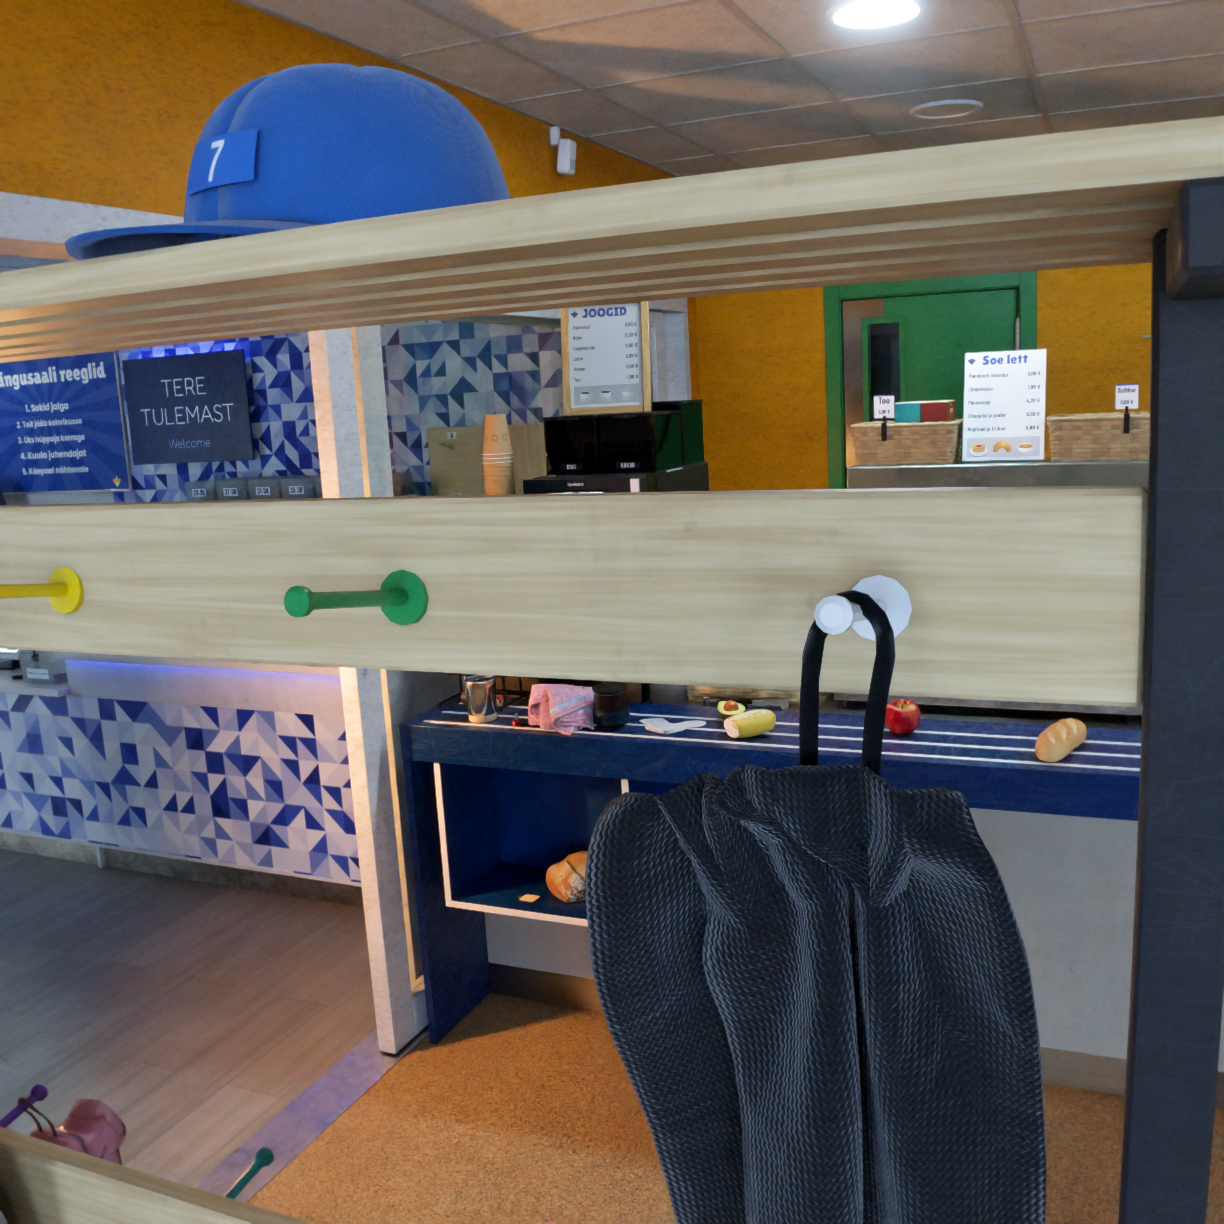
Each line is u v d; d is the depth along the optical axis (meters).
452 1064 3.151
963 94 3.708
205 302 0.599
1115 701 0.536
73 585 0.778
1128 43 3.170
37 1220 0.938
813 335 5.023
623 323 3.271
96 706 4.469
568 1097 2.974
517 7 2.668
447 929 3.297
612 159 4.335
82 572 0.776
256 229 0.525
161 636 0.758
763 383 5.148
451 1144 2.803
